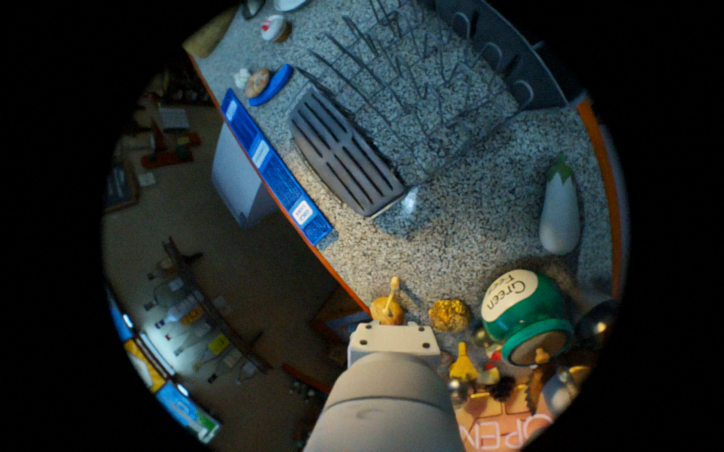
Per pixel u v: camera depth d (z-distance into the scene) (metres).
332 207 0.377
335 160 0.300
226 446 0.343
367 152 0.276
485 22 0.092
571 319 0.206
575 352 0.181
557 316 0.158
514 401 0.372
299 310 1.204
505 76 0.161
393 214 0.337
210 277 0.815
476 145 0.233
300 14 0.197
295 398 0.777
